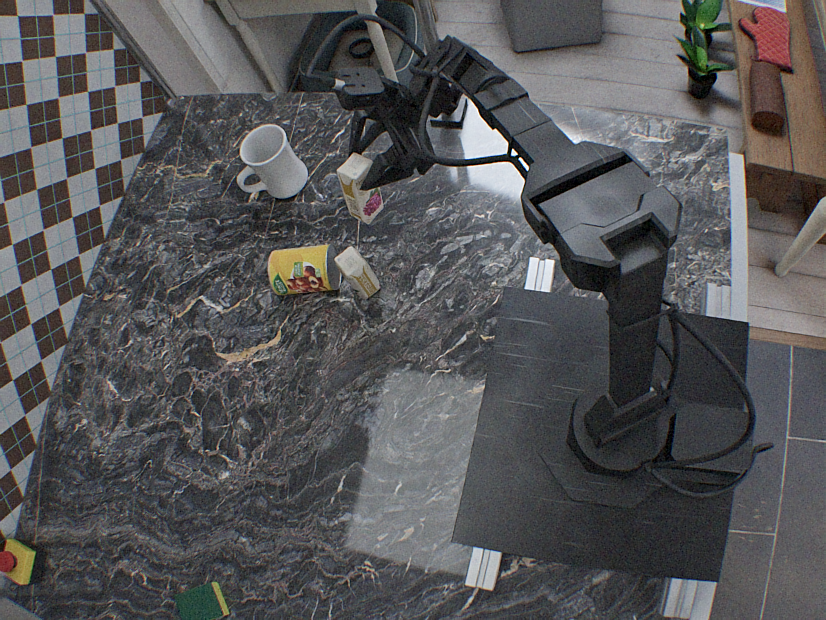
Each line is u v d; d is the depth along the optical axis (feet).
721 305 2.612
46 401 3.276
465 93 1.917
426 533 2.627
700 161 3.050
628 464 2.178
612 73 6.825
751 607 4.394
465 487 2.529
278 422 2.965
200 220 3.553
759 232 5.715
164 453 3.020
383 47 5.818
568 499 2.422
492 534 2.430
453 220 3.200
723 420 2.239
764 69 4.487
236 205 3.535
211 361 3.170
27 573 2.744
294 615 2.578
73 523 2.962
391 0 7.510
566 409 2.541
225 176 3.645
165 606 2.691
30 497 3.080
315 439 2.896
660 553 2.250
